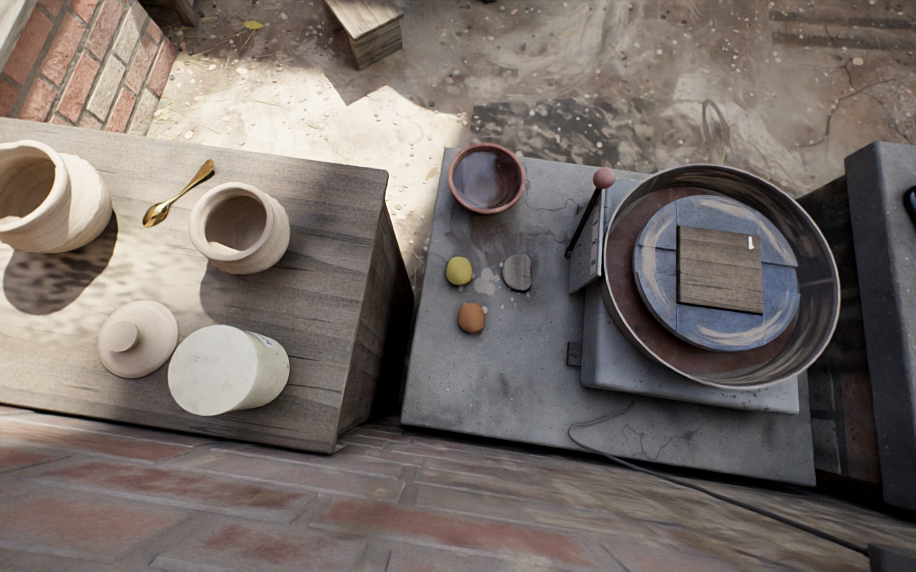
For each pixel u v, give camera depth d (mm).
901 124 1699
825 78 1754
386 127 1671
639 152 1648
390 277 858
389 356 1022
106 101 1450
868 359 739
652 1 1852
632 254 767
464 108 1698
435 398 807
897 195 753
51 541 218
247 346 433
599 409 805
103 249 564
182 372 426
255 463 433
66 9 1271
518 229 900
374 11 1572
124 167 597
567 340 839
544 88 1727
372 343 757
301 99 1696
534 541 325
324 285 555
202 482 345
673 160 1645
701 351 722
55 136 609
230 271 506
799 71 1762
